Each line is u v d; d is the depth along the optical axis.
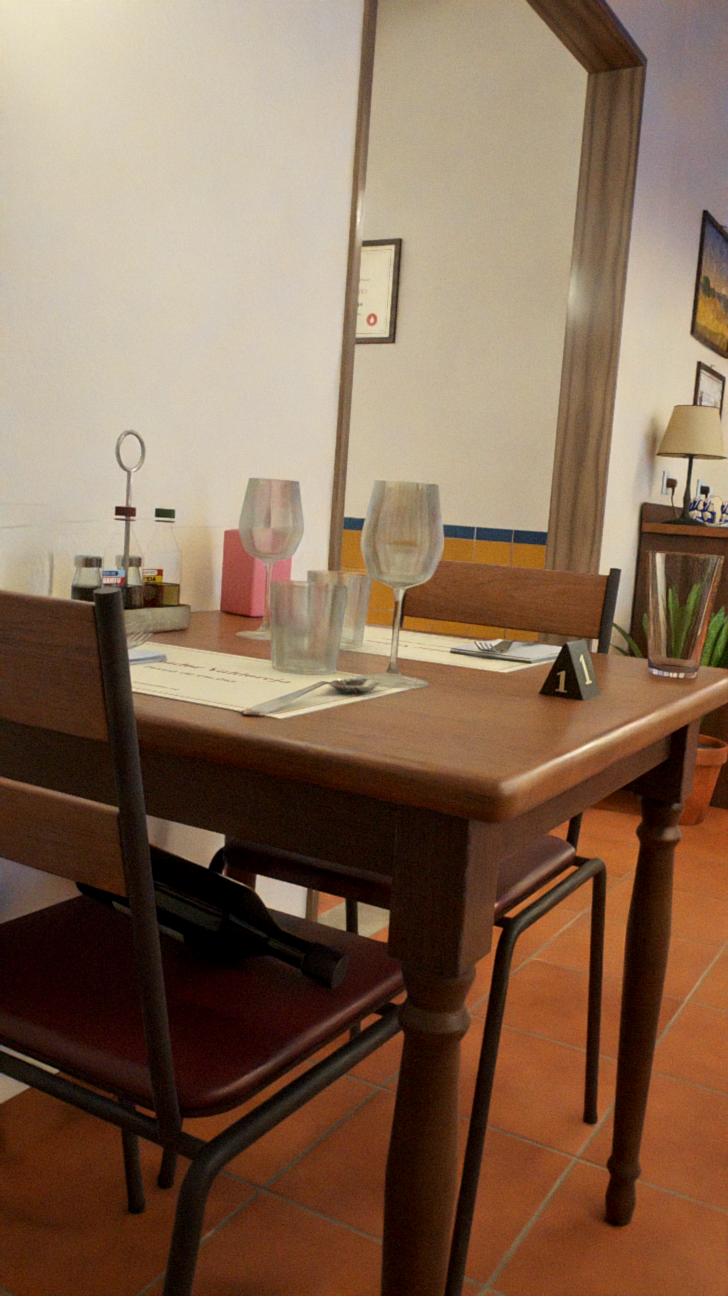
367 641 1.446
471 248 4.024
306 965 1.032
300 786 0.893
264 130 1.757
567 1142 1.663
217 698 0.960
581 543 3.454
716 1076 1.896
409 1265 0.857
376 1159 1.586
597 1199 1.528
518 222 3.928
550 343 3.902
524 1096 1.787
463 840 0.801
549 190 3.864
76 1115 1.636
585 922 2.585
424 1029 0.833
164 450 1.642
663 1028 2.064
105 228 1.485
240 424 1.794
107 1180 1.494
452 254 4.062
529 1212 1.488
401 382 4.204
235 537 1.667
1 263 1.343
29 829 0.814
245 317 1.772
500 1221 1.465
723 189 4.258
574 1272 1.376
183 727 0.870
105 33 1.444
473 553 4.103
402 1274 0.860
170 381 1.635
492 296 3.997
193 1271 0.800
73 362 1.464
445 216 4.065
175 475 1.670
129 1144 1.401
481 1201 1.505
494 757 0.806
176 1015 0.962
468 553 4.113
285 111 1.798
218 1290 1.301
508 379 3.989
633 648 3.488
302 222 1.876
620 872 2.976
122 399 1.552
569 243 3.842
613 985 2.242
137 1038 0.916
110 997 0.987
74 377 1.469
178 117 1.582
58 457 1.461
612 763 0.945
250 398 1.809
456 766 0.769
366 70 1.970
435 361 4.127
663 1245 1.439
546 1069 1.880
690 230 3.930
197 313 1.669
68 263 1.436
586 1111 1.715
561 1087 1.823
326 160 1.916
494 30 3.921
